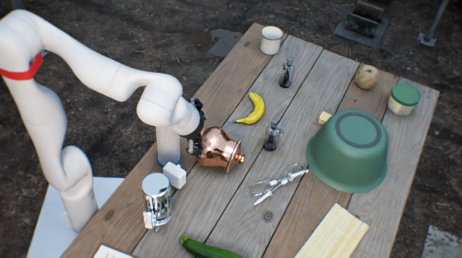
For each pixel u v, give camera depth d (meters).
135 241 1.299
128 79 0.910
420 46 3.287
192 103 1.169
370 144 1.403
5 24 0.904
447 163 2.609
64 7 3.265
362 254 1.327
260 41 1.917
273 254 1.306
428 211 2.390
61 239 1.421
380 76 1.833
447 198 2.453
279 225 1.367
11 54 0.902
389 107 1.713
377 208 1.431
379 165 1.436
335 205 1.412
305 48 1.910
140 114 0.909
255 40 1.919
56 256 1.385
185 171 1.466
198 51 3.071
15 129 2.532
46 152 1.125
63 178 1.191
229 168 1.420
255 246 1.317
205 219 1.361
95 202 1.385
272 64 1.830
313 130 1.620
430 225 2.331
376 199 1.453
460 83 3.061
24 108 1.020
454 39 3.371
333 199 1.440
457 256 2.230
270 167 1.502
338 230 1.363
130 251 1.279
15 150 2.443
